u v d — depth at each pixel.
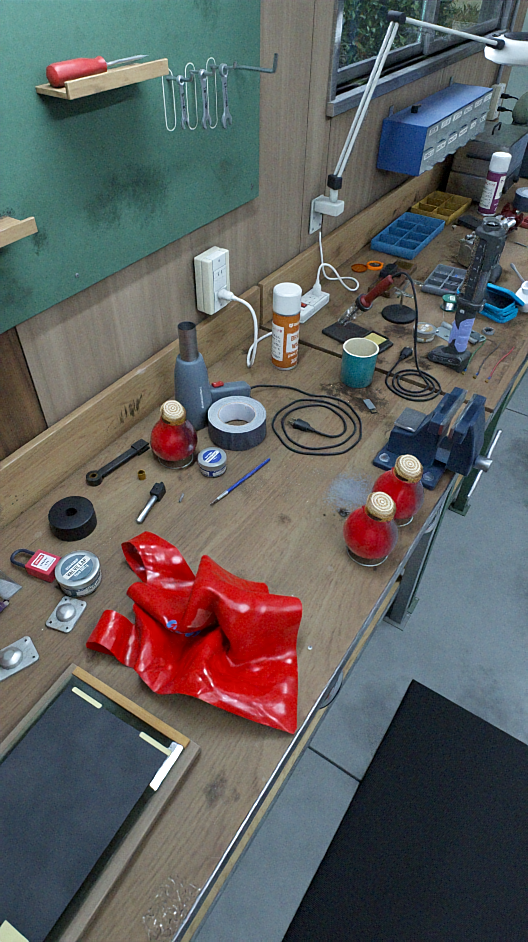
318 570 0.996
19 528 1.054
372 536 0.949
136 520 1.059
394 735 1.653
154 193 1.045
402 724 1.675
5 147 0.781
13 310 0.894
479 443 1.105
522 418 2.685
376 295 1.394
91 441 1.162
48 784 0.724
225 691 0.785
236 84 1.111
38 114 0.802
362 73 1.625
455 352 1.402
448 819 1.503
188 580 0.971
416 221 2.074
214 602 0.838
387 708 1.711
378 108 1.668
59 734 0.767
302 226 1.573
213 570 0.882
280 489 1.132
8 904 0.637
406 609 1.871
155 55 0.927
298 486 1.139
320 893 1.387
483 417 1.088
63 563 0.955
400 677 1.780
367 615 0.935
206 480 1.147
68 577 0.935
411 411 1.174
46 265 0.912
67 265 0.946
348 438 1.234
